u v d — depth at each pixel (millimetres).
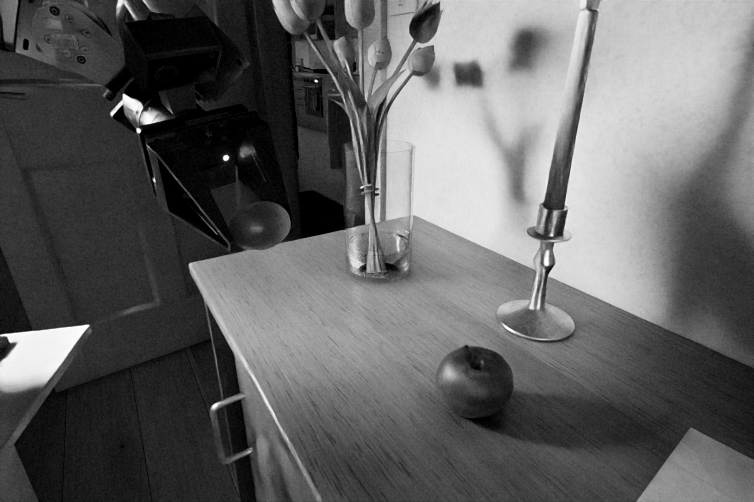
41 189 1366
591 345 498
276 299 593
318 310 566
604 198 569
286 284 632
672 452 365
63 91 1310
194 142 391
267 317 551
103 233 1503
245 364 468
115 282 1576
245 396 758
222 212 1723
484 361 388
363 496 326
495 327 530
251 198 1759
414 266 687
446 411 404
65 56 381
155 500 1195
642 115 510
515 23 626
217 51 376
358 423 390
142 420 1455
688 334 520
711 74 449
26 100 1269
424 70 669
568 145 447
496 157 707
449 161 804
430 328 528
